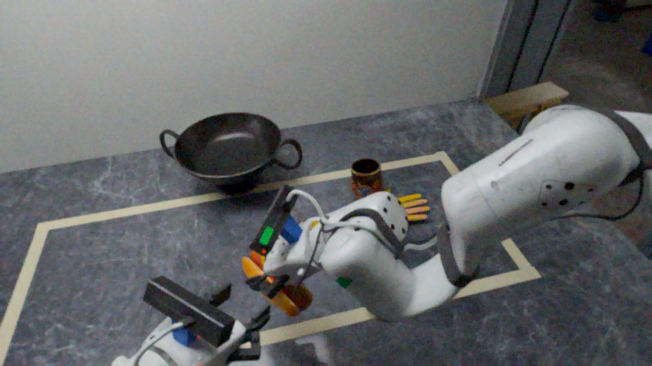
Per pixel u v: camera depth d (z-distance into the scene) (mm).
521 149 368
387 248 478
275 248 647
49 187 1161
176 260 963
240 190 1127
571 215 453
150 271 941
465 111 1432
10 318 856
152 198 1122
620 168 332
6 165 1199
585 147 334
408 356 786
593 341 804
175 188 1151
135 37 1050
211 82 1188
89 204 1107
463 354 788
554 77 3374
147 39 1061
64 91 1096
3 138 1141
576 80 3332
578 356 782
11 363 785
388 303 468
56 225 1051
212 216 1069
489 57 1354
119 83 1120
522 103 1760
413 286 482
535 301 871
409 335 818
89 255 977
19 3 935
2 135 1134
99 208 1095
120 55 1070
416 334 819
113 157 1260
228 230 1032
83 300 886
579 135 338
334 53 1227
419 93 1415
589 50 3749
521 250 974
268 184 1159
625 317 841
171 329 427
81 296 894
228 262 957
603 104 3053
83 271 943
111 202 1112
